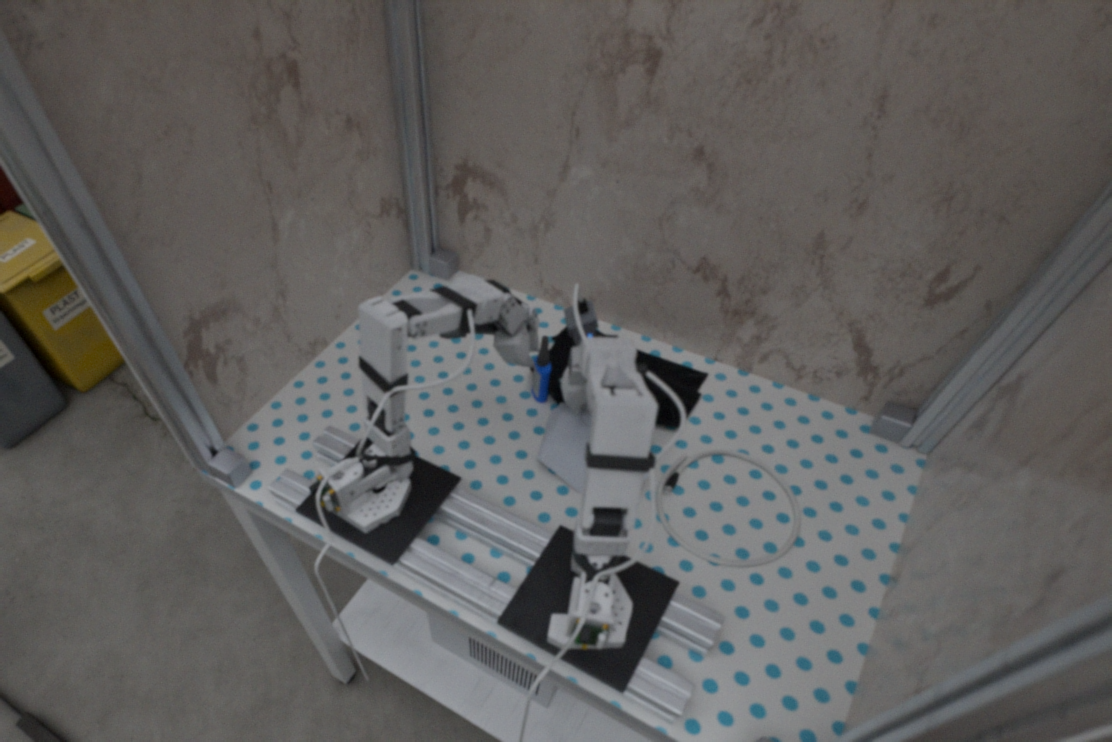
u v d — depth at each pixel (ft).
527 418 3.043
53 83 1.782
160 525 6.475
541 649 2.354
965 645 1.668
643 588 2.341
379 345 2.037
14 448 7.152
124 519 6.535
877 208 2.343
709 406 3.041
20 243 6.667
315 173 2.765
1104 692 1.053
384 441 2.332
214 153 2.306
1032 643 1.162
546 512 2.732
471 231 3.453
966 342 2.512
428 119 3.061
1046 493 1.660
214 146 2.293
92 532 6.460
